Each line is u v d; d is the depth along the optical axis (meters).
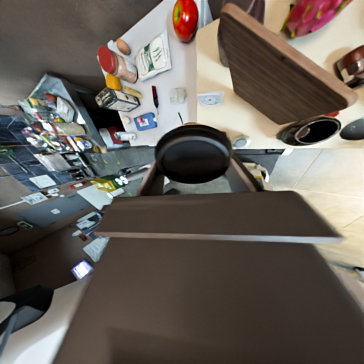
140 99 0.541
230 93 0.321
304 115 0.173
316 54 0.225
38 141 1.487
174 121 0.526
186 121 0.499
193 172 0.087
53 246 2.852
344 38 0.203
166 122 0.549
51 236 3.174
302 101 0.145
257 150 0.954
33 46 0.498
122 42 0.397
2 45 0.483
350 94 0.098
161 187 0.097
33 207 2.846
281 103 0.188
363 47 0.186
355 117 0.247
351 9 0.187
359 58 0.192
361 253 1.219
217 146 0.064
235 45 0.135
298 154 0.973
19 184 2.583
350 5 0.185
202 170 0.084
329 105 0.120
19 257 2.625
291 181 1.123
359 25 0.191
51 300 0.141
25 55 0.543
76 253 2.627
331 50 0.215
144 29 0.380
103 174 3.466
